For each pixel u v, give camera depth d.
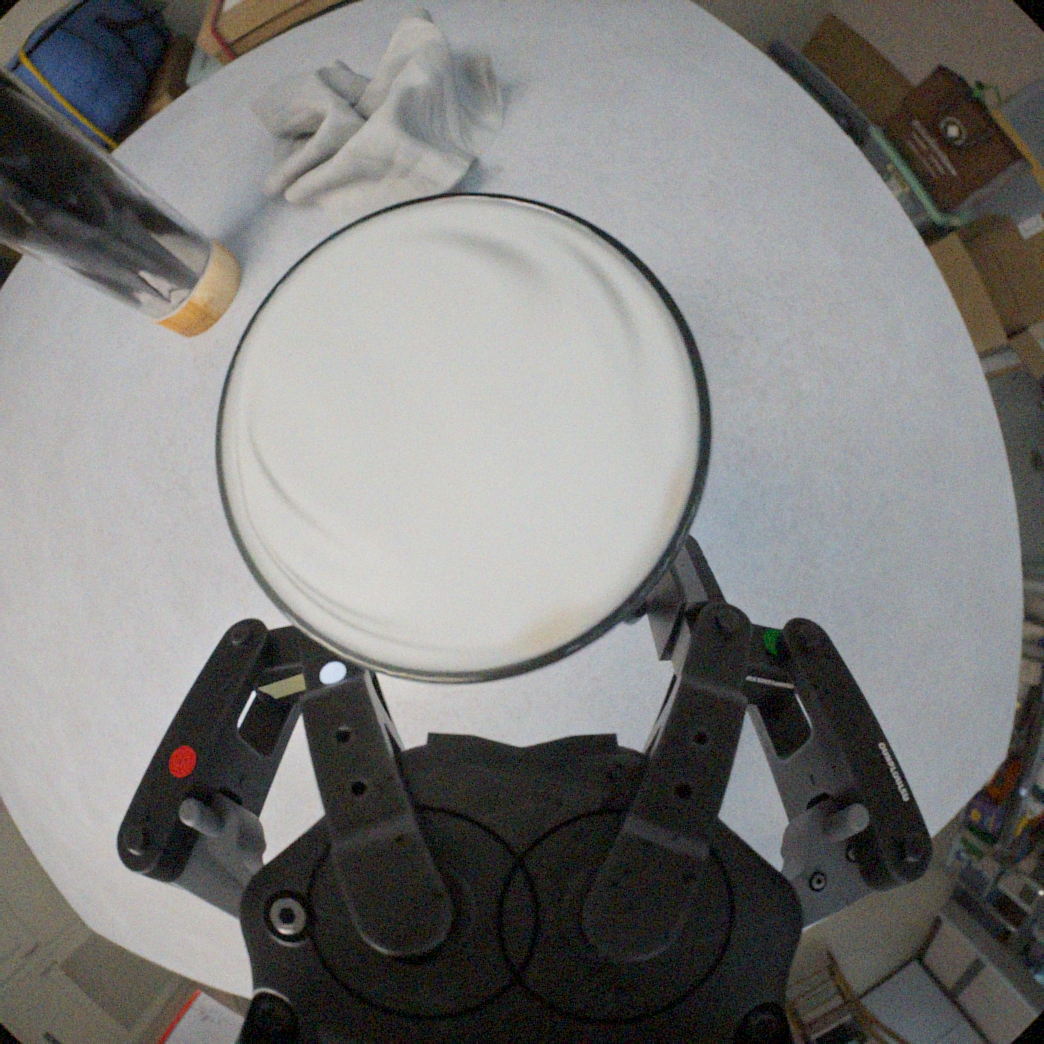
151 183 0.203
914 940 1.006
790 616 0.195
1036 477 0.961
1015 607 0.186
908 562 0.191
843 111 0.670
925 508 0.190
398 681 0.201
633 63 0.189
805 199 0.189
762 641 0.075
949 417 0.188
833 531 0.193
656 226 0.193
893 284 0.187
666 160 0.192
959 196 0.399
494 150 0.195
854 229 0.188
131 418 0.205
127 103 0.199
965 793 0.190
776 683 0.071
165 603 0.206
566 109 0.193
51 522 0.210
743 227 0.191
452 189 0.196
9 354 0.213
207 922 0.215
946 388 0.187
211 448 0.203
